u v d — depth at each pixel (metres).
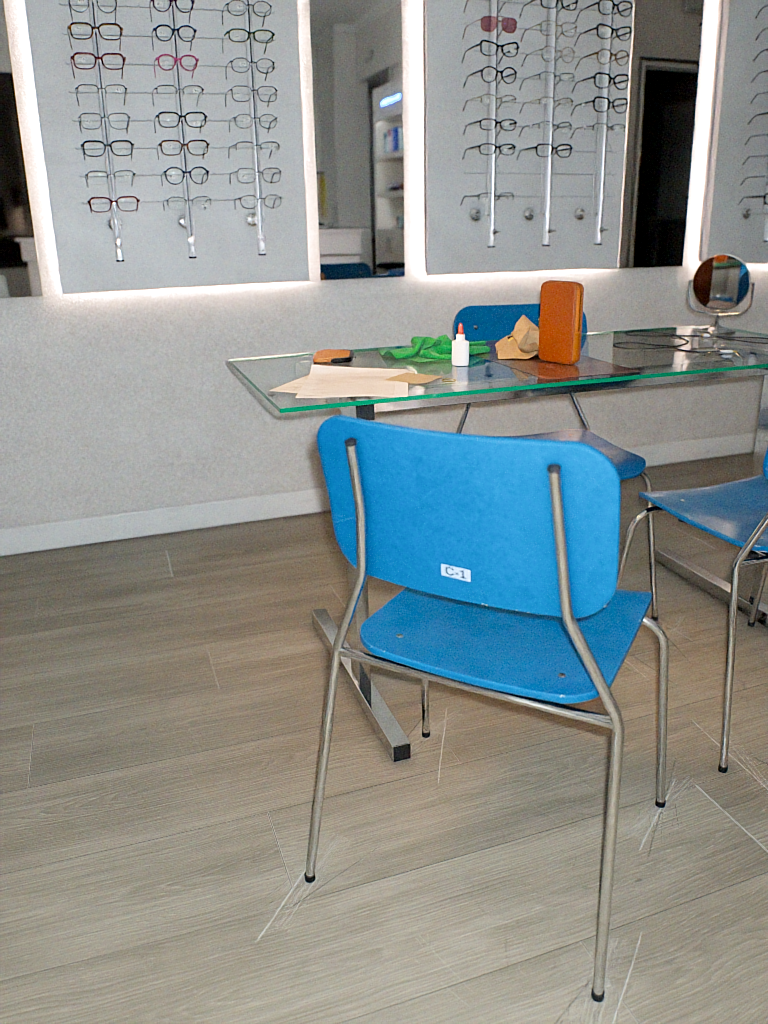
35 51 2.219
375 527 1.103
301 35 2.523
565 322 1.781
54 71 2.252
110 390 2.678
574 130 2.789
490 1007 1.120
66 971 1.183
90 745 1.717
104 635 2.180
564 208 2.925
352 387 1.613
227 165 2.493
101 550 2.748
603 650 1.187
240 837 1.453
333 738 1.731
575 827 1.460
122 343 2.643
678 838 1.424
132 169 2.406
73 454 2.703
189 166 2.457
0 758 1.675
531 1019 1.101
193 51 2.356
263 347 2.807
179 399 2.766
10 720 1.806
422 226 2.859
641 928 1.242
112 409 2.700
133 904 1.307
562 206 2.919
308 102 2.596
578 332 1.774
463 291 2.992
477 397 1.724
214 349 2.752
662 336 2.217
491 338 2.281
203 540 2.818
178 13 2.310
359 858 1.400
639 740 1.699
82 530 2.781
